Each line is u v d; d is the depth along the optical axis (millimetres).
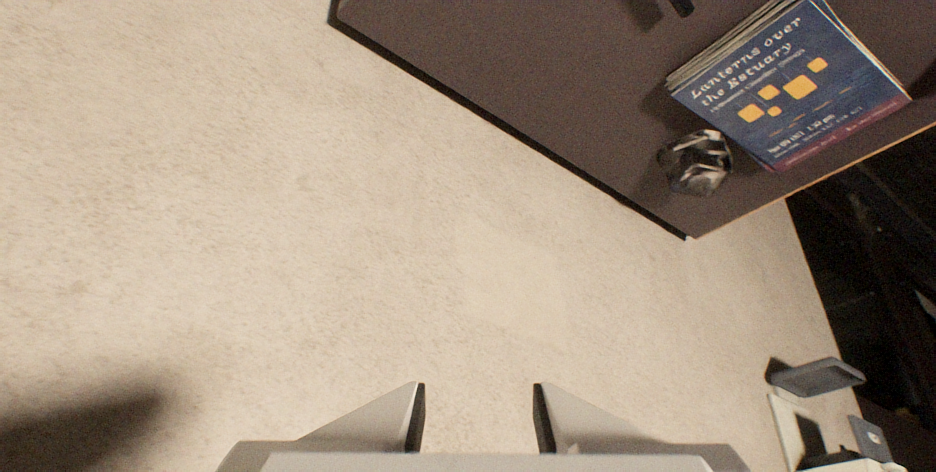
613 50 652
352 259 530
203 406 399
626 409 687
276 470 87
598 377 680
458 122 718
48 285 372
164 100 479
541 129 749
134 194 431
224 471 101
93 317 380
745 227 1172
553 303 685
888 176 2205
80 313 377
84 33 459
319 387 458
